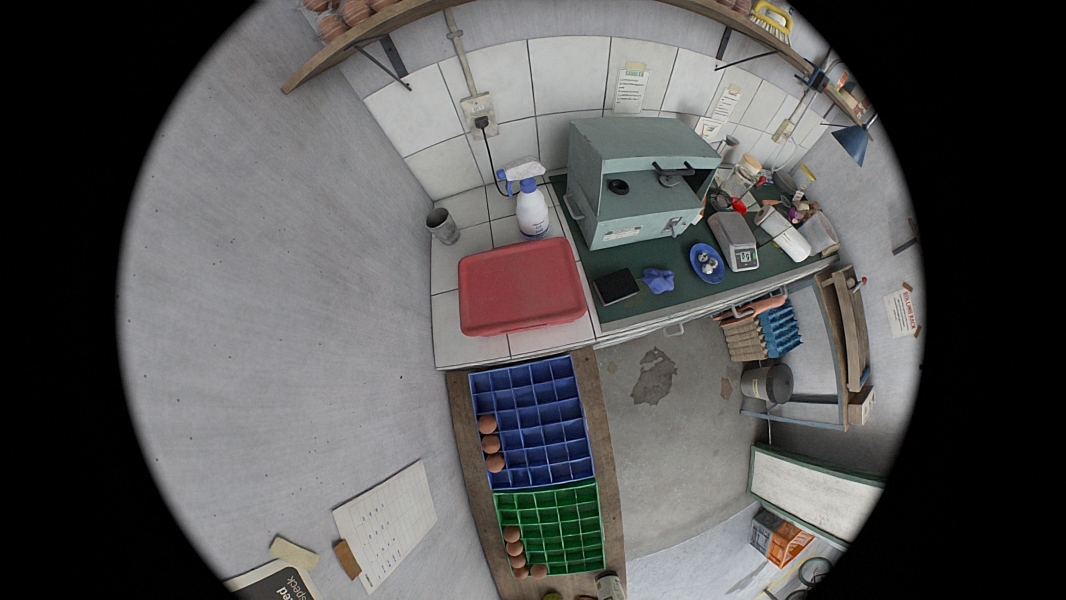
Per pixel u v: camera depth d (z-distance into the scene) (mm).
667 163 269
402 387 339
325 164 206
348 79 202
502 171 327
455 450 446
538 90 342
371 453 218
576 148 343
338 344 224
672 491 848
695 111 351
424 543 214
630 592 586
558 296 383
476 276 422
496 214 573
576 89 341
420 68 244
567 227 524
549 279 395
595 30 198
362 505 159
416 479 278
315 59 79
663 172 259
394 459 255
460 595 191
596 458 390
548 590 271
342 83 192
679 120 287
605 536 317
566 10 161
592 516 323
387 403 288
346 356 233
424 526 236
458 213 600
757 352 786
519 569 280
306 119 147
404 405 329
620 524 322
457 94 322
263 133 90
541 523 333
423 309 485
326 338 205
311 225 193
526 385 453
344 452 177
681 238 463
